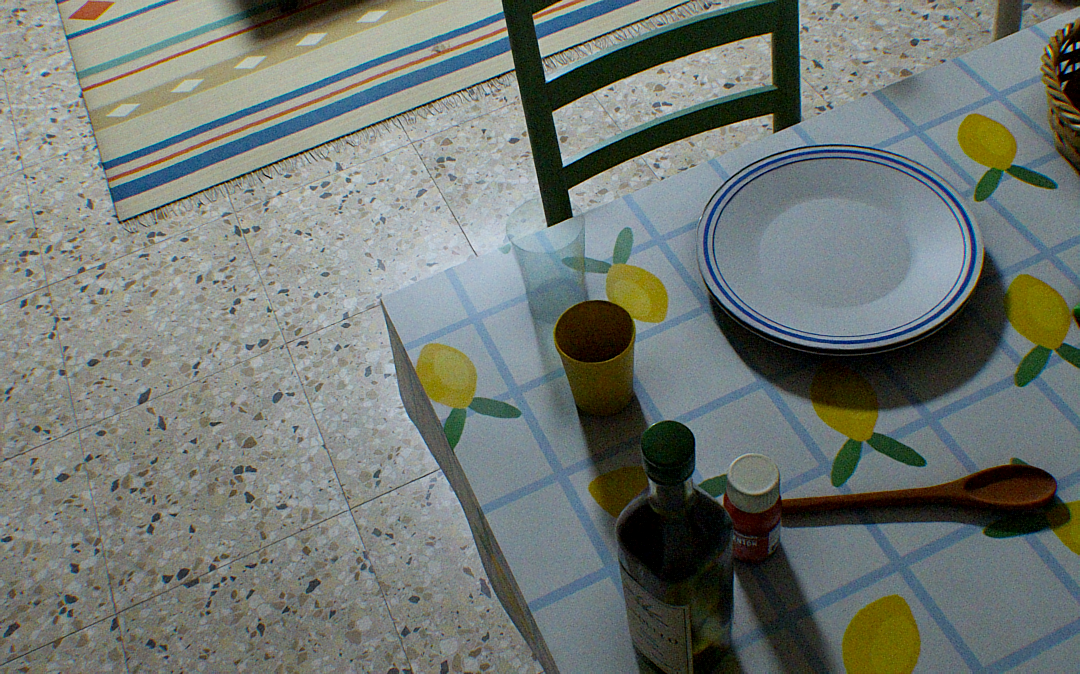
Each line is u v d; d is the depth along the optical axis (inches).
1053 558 34.01
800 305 40.43
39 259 92.22
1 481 78.62
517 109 96.10
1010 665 32.20
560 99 52.94
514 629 66.79
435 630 67.41
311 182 93.78
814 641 33.37
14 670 69.44
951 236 41.05
